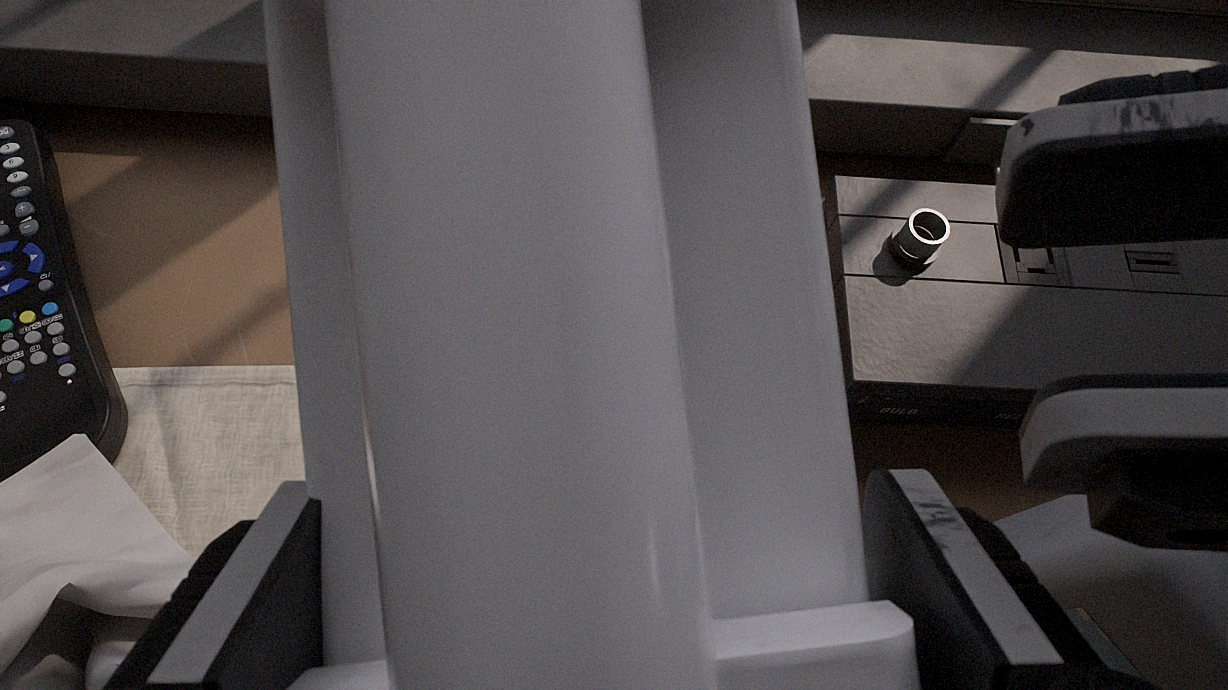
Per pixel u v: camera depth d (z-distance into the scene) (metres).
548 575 0.071
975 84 0.435
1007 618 0.080
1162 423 0.076
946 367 0.352
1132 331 0.365
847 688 0.083
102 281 0.412
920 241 0.355
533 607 0.071
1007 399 0.362
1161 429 0.076
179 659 0.075
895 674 0.083
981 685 0.077
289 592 0.089
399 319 0.073
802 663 0.083
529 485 0.071
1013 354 0.357
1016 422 0.391
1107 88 0.098
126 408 0.379
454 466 0.071
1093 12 0.462
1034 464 0.087
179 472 0.374
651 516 0.073
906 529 0.096
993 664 0.074
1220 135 0.087
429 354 0.072
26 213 0.399
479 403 0.072
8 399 0.361
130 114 0.454
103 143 0.445
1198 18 0.465
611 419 0.072
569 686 0.070
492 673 0.070
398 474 0.073
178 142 0.449
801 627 0.089
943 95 0.430
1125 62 0.448
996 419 0.388
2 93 0.440
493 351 0.072
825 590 0.100
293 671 0.090
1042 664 0.074
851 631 0.086
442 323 0.072
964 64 0.440
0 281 0.384
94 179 0.436
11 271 0.386
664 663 0.072
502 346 0.072
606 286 0.073
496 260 0.072
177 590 0.090
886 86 0.430
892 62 0.437
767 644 0.085
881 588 0.105
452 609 0.071
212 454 0.379
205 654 0.076
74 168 0.438
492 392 0.072
